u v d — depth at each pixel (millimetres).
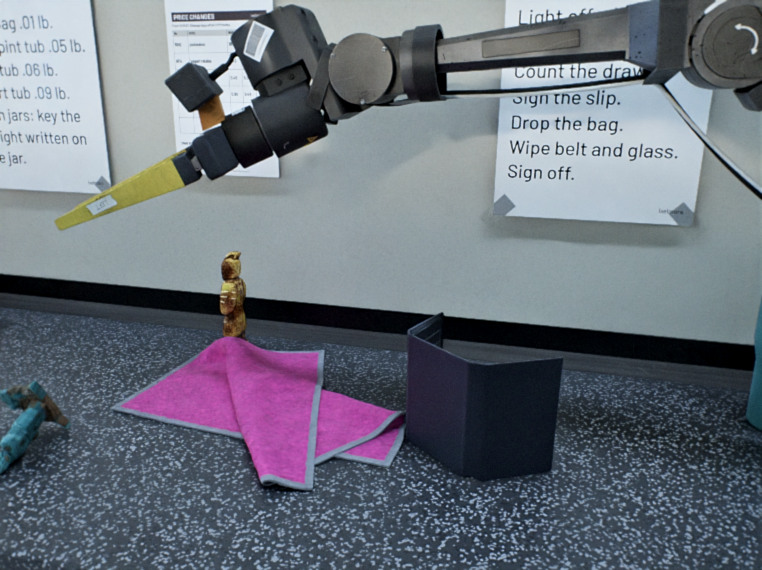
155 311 900
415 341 563
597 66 663
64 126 851
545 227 729
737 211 672
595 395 694
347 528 477
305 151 779
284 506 502
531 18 666
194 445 588
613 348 744
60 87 836
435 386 551
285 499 511
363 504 506
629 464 564
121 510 496
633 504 508
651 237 702
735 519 491
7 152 886
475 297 774
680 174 670
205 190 830
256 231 827
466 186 739
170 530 474
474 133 721
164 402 664
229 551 452
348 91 526
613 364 749
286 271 831
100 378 725
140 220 868
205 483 531
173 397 675
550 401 531
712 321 709
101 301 920
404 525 481
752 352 704
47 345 818
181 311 888
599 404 673
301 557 447
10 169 893
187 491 520
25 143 874
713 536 472
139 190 522
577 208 707
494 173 727
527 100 690
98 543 459
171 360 775
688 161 665
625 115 668
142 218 867
